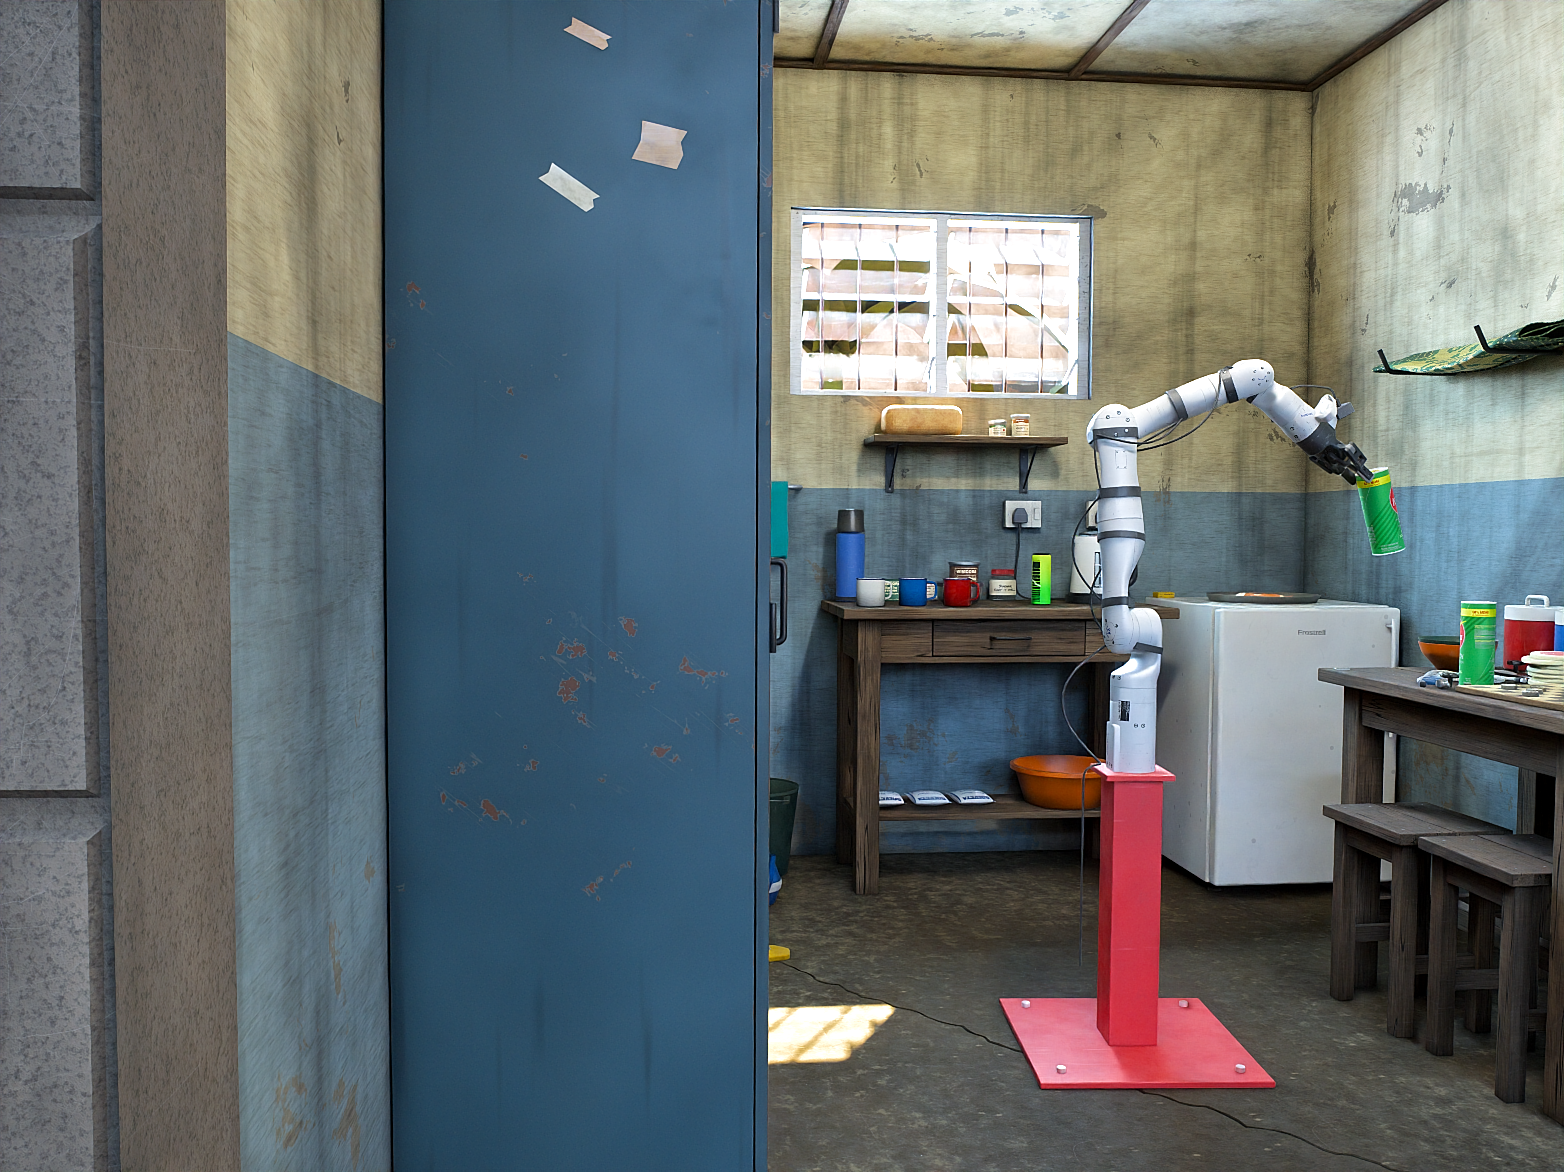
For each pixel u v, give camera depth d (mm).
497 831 1531
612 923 1549
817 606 4213
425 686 1515
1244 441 4330
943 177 4192
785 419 4177
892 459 4210
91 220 500
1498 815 3346
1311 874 3752
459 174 1494
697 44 1514
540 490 1519
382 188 1499
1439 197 3600
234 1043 653
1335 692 3735
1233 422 4324
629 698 1540
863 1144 2226
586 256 1512
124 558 517
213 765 623
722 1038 1568
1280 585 4366
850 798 4077
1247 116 4285
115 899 508
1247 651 3703
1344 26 3787
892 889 3836
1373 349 3939
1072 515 4284
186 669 587
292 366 1128
